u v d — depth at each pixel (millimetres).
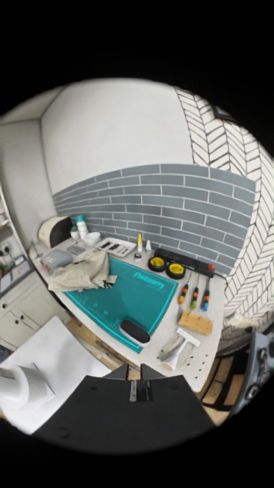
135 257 525
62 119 267
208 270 380
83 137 363
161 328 279
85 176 569
